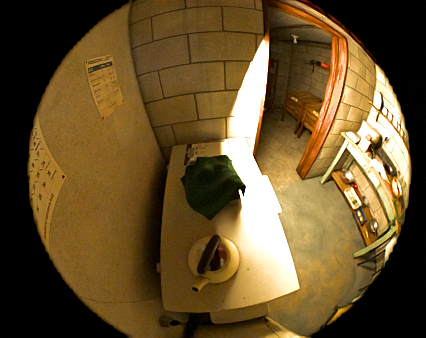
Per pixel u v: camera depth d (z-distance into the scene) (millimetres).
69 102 183
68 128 204
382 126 720
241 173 772
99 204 334
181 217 600
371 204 1031
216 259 357
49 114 105
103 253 276
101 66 283
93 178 324
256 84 776
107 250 302
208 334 386
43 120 83
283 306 711
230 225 567
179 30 456
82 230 223
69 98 177
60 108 149
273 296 332
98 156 358
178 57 589
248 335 321
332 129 1120
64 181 192
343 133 1081
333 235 1131
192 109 863
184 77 691
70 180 217
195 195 612
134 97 622
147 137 817
